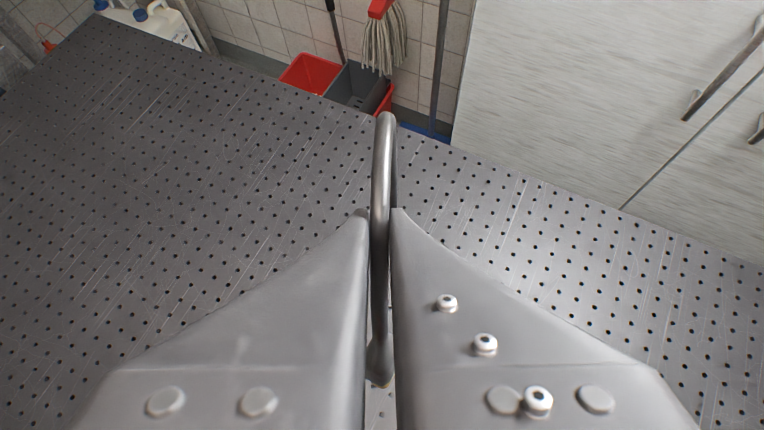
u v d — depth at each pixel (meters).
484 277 0.082
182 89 0.779
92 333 0.582
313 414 0.052
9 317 0.598
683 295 0.569
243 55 1.933
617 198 0.866
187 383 0.056
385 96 1.498
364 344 0.075
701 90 0.589
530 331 0.066
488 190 0.656
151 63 0.814
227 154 0.708
